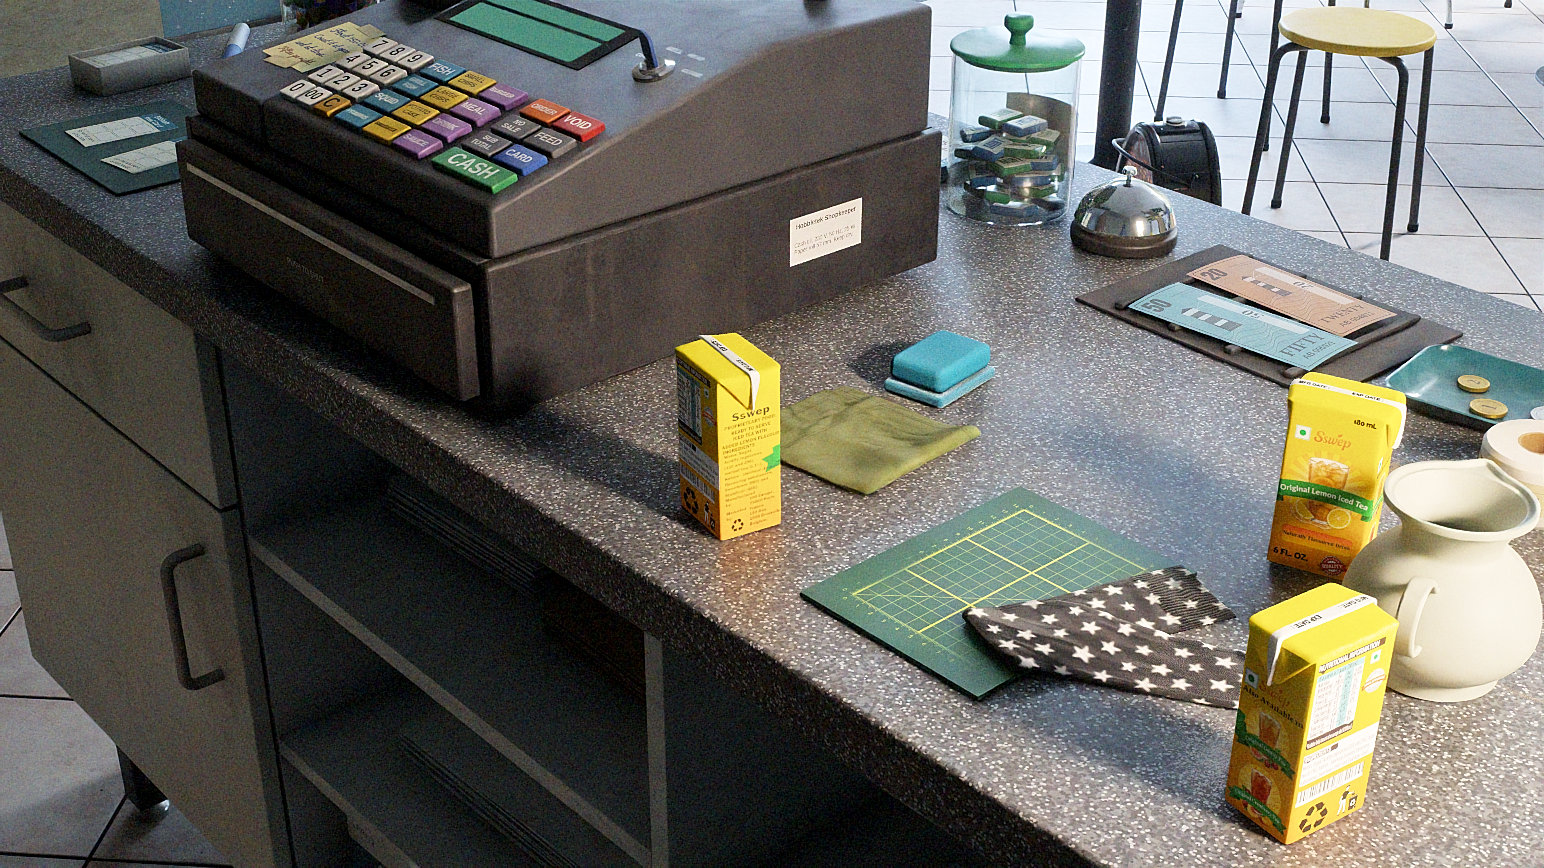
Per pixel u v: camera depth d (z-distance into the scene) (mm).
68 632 2004
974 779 897
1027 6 5523
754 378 1046
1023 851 881
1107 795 886
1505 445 1113
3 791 2275
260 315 1373
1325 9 3792
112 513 1770
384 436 1250
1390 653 834
